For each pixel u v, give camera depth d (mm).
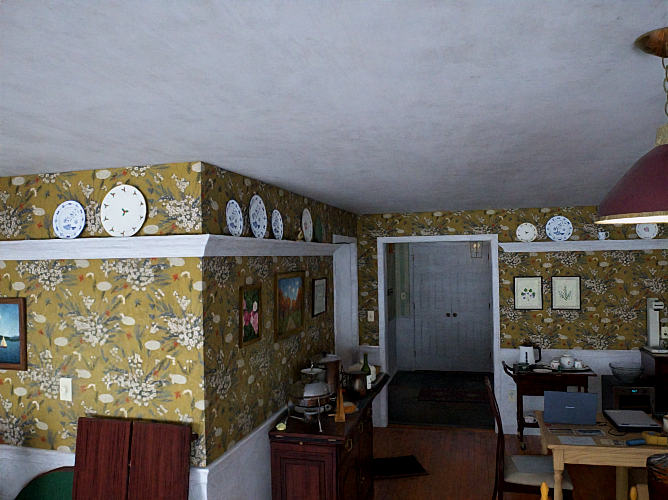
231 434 2751
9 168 2568
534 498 3958
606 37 1131
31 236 2758
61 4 937
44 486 2612
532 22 1057
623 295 5194
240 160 2520
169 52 1181
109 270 2630
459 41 1152
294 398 3107
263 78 1372
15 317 2752
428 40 1145
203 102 1571
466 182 3435
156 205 2569
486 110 1715
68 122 1750
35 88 1393
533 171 3012
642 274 5154
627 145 2300
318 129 1938
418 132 2013
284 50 1188
